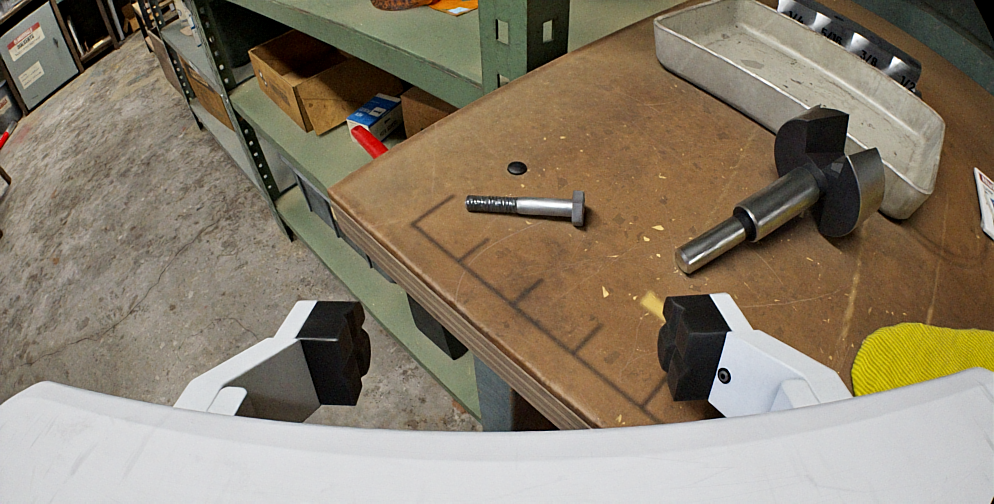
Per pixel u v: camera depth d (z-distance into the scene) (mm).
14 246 1458
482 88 312
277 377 88
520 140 206
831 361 133
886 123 215
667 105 221
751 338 84
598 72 241
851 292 149
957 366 119
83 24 2783
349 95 820
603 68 244
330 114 809
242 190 1505
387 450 56
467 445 56
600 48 259
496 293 158
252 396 84
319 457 54
